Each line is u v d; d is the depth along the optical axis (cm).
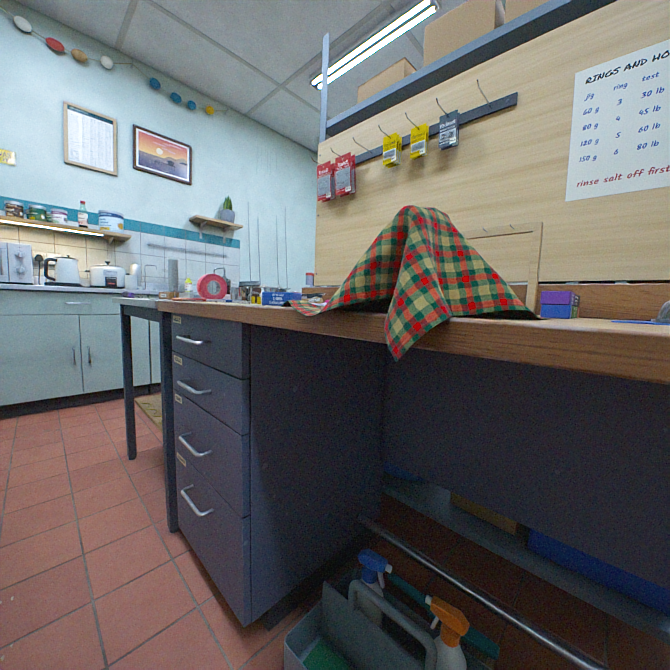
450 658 51.8
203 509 74.6
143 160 257.0
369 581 64.5
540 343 20.1
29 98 201.9
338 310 37.1
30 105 202.8
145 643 64.8
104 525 99.3
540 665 63.0
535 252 61.1
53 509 105.0
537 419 64.8
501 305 26.7
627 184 56.9
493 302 27.0
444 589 81.6
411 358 86.3
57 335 190.5
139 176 257.3
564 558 72.3
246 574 61.6
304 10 199.6
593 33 58.5
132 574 81.8
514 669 62.3
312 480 73.4
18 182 203.5
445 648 52.6
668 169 52.7
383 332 29.3
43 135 209.9
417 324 23.0
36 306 181.6
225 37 222.9
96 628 67.0
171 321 83.9
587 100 60.2
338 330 33.6
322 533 78.4
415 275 24.1
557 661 63.7
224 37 222.9
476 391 73.9
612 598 64.1
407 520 108.8
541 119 66.2
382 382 92.1
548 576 71.2
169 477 95.2
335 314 33.8
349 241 108.9
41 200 213.4
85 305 199.8
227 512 64.4
